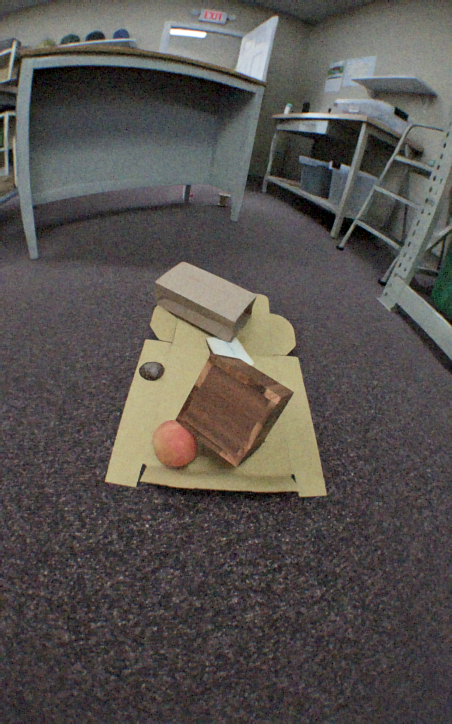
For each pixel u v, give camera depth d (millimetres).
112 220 1390
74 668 153
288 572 345
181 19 1497
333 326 895
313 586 327
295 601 306
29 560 271
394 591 307
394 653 204
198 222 1506
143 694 149
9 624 167
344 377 715
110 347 660
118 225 1331
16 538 289
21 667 110
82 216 1422
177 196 2003
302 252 1393
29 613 201
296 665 214
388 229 1783
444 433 605
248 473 475
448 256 806
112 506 387
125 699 133
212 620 273
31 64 401
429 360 856
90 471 423
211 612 284
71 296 795
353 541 390
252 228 1567
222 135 1362
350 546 383
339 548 380
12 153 2041
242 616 283
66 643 186
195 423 430
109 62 585
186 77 1003
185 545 363
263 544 381
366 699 134
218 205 1882
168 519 391
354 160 1373
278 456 511
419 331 1003
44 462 409
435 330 862
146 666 193
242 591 316
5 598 201
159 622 258
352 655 219
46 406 497
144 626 247
